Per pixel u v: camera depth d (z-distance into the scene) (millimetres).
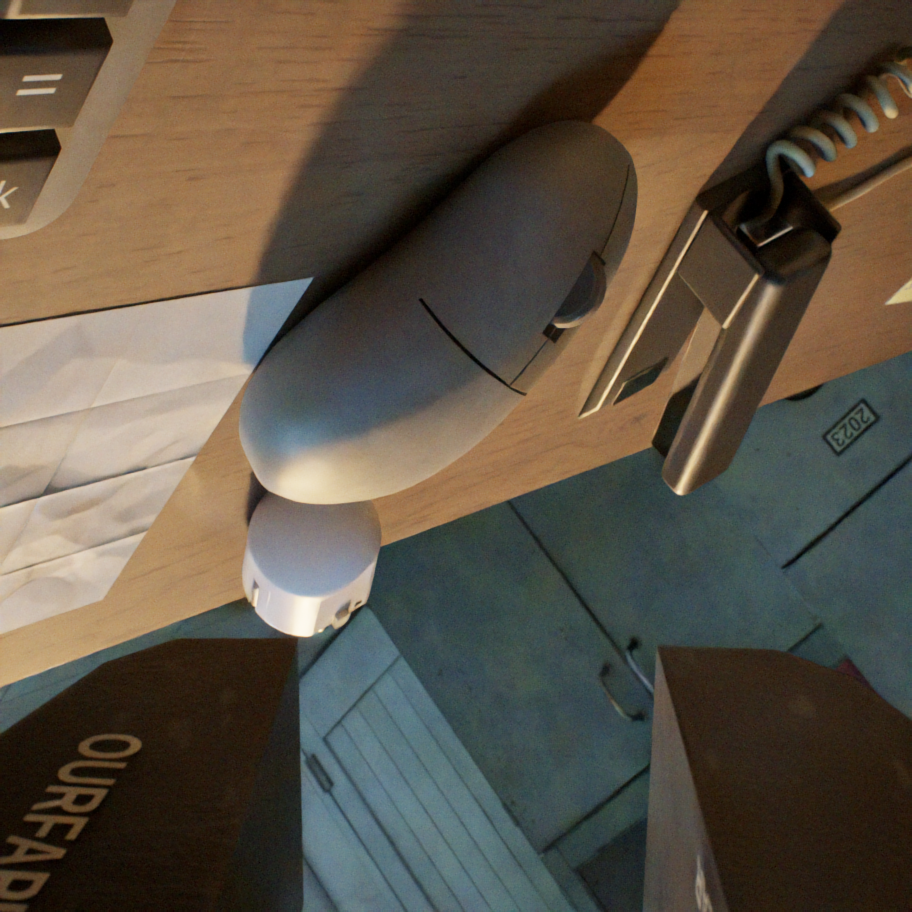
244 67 242
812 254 422
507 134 319
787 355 660
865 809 97
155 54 226
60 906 86
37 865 90
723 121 389
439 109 292
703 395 470
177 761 102
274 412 317
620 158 322
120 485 343
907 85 418
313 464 323
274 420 318
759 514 2097
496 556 2669
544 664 2646
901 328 772
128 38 195
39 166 197
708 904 93
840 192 506
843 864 91
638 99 345
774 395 714
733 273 422
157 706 110
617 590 2505
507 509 2629
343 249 316
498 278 309
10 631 375
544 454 547
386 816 3724
